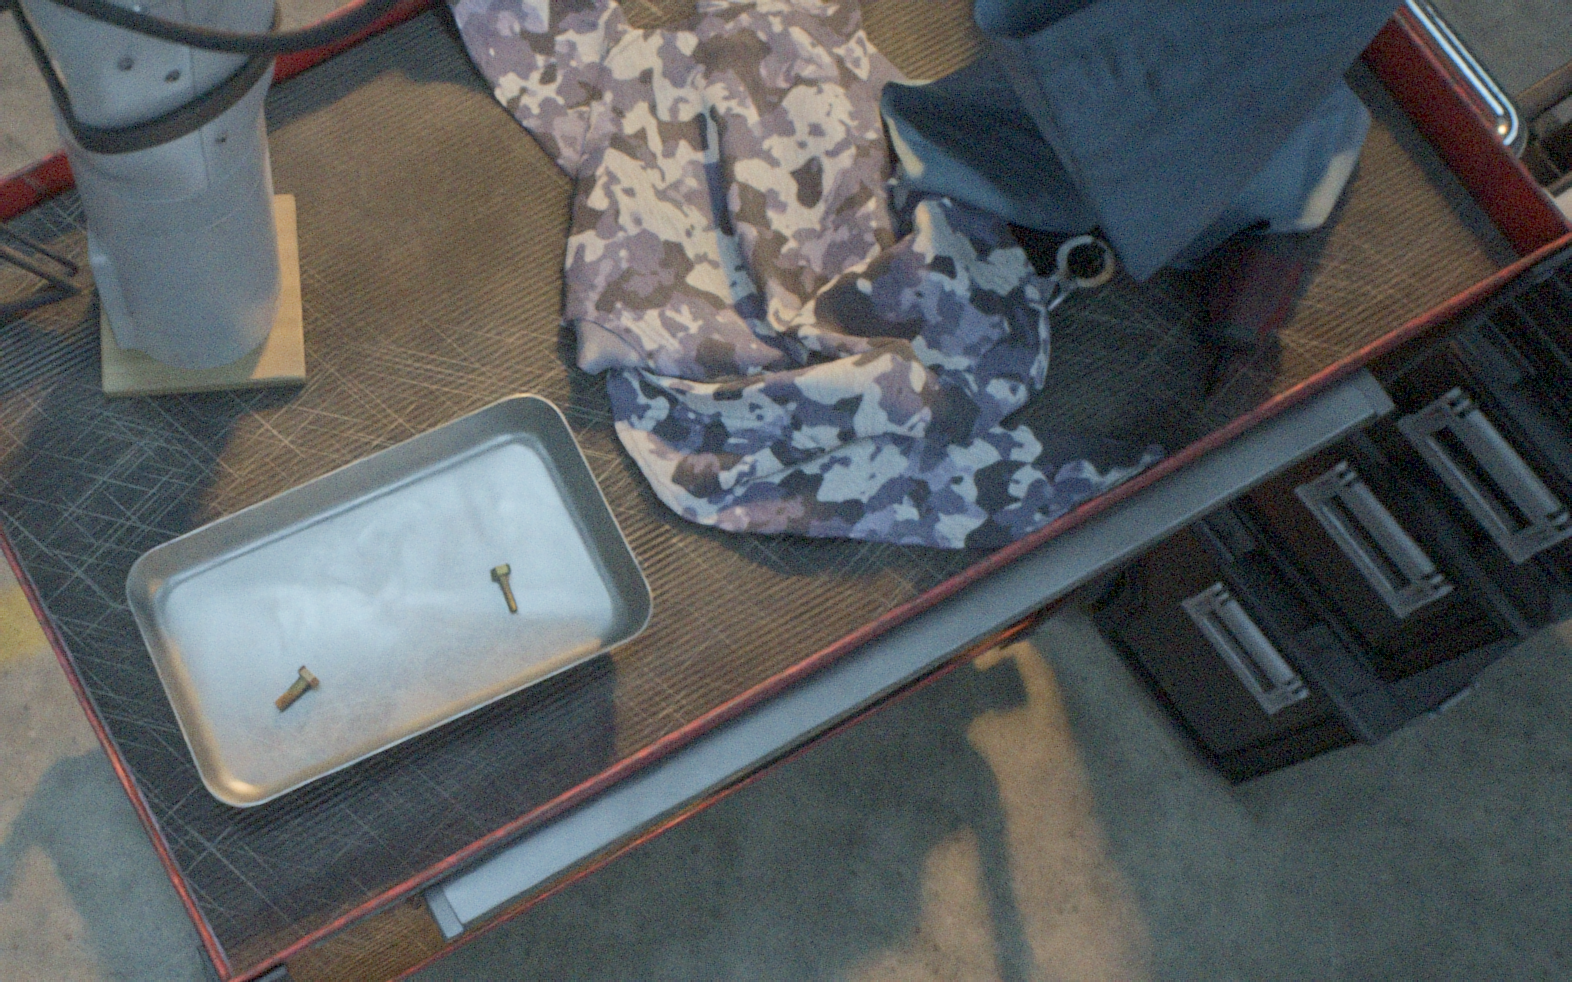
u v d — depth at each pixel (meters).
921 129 0.887
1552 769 1.673
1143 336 0.880
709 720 0.803
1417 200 0.895
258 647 0.839
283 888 0.822
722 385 0.849
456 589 0.843
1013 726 1.701
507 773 0.833
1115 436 0.867
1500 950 1.630
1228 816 1.671
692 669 0.843
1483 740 1.682
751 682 0.840
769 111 0.901
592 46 0.931
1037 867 1.665
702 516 0.859
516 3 0.929
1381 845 1.659
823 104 0.888
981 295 0.848
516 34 0.932
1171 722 1.694
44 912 1.686
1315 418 0.878
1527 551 1.131
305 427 0.883
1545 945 1.630
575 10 0.935
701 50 0.919
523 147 0.920
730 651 0.845
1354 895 1.648
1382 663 1.372
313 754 0.824
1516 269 0.848
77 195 0.921
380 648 0.837
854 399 0.823
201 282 0.790
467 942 1.499
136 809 0.801
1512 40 1.878
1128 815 1.675
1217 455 0.874
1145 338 0.880
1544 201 0.858
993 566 0.835
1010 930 1.650
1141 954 1.640
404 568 0.847
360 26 0.486
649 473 0.862
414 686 0.831
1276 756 1.575
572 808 0.839
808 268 0.882
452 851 0.824
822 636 0.845
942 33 0.929
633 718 0.838
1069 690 1.709
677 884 1.672
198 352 0.861
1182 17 0.668
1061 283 0.875
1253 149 0.740
